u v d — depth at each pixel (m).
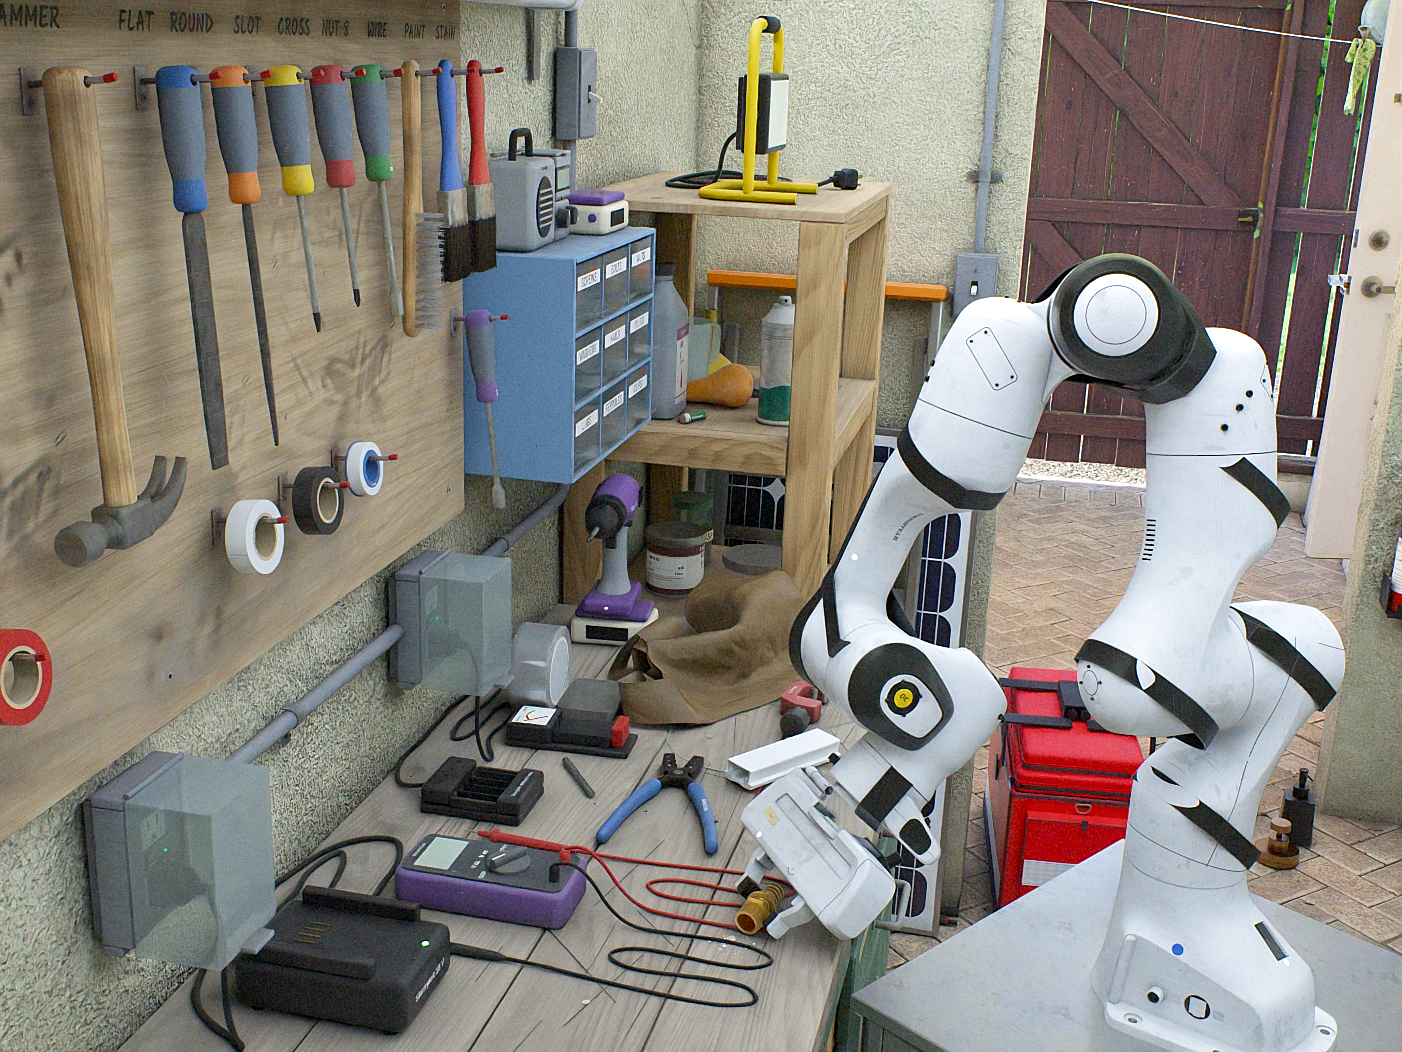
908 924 3.192
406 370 1.669
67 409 1.105
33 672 1.032
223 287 1.292
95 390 1.073
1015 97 2.826
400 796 1.753
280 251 1.378
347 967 1.319
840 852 1.473
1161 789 1.420
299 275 1.417
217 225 1.273
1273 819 3.536
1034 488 6.522
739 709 2.006
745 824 1.579
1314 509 5.041
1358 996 1.512
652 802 1.761
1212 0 6.006
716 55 2.930
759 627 2.090
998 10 2.771
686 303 2.751
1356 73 5.787
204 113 1.237
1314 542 5.058
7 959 1.169
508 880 1.510
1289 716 1.390
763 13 2.888
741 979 1.433
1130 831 1.459
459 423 1.833
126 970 1.327
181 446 1.254
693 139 2.951
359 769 1.759
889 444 3.023
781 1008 1.392
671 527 2.650
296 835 1.618
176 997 1.377
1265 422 1.348
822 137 2.928
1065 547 5.753
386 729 1.822
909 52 2.846
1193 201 6.260
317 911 1.417
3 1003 1.171
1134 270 1.298
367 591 1.730
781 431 2.323
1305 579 5.490
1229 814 1.398
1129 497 6.438
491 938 1.484
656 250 2.740
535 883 1.506
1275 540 5.928
